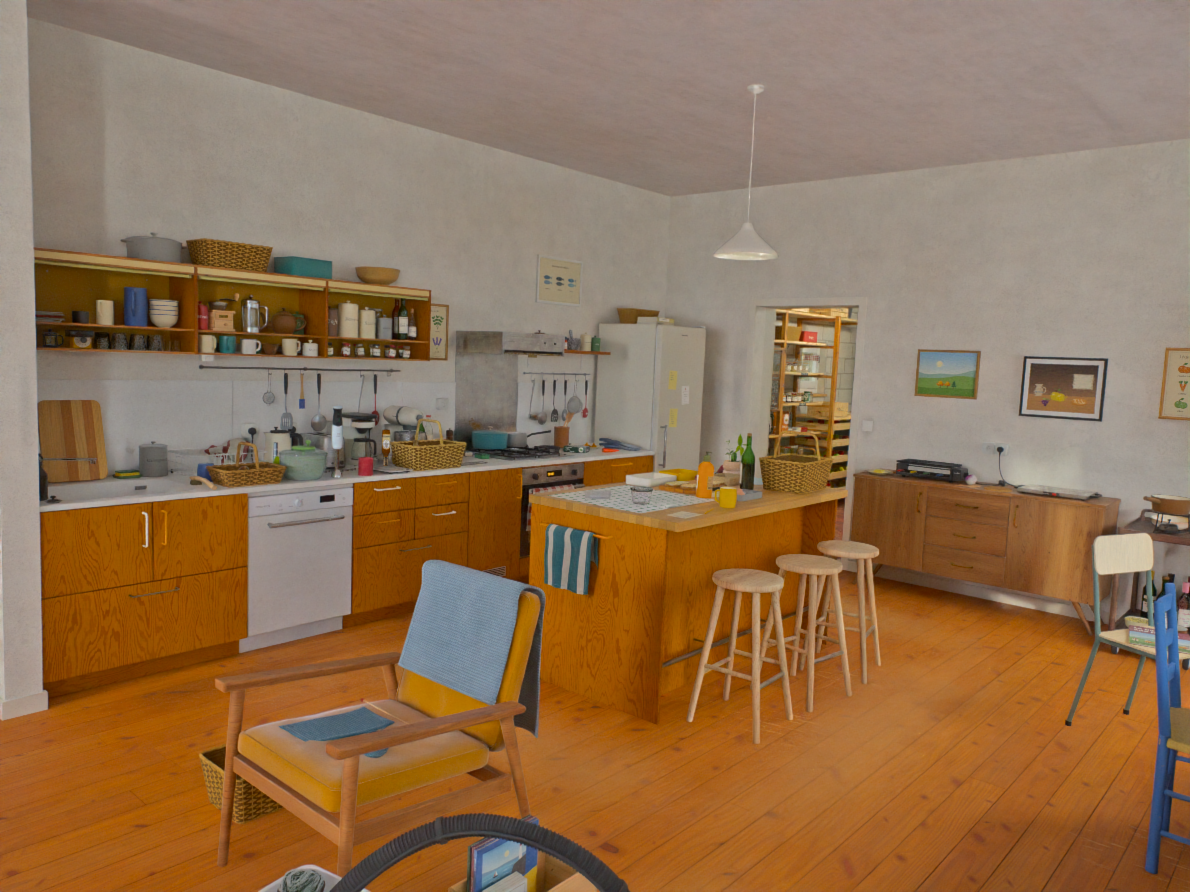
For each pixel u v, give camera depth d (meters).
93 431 4.353
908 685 4.407
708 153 6.101
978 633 5.335
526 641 2.736
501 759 3.420
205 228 4.745
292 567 4.546
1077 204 5.670
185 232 4.668
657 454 6.834
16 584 3.595
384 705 2.888
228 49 4.369
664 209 7.728
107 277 4.398
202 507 4.153
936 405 6.319
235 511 4.277
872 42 3.903
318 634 4.798
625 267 7.405
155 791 3.080
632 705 3.883
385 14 3.814
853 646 4.980
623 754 3.506
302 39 4.175
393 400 5.748
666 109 5.071
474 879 2.258
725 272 7.439
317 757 2.422
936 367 6.293
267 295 5.034
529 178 6.484
